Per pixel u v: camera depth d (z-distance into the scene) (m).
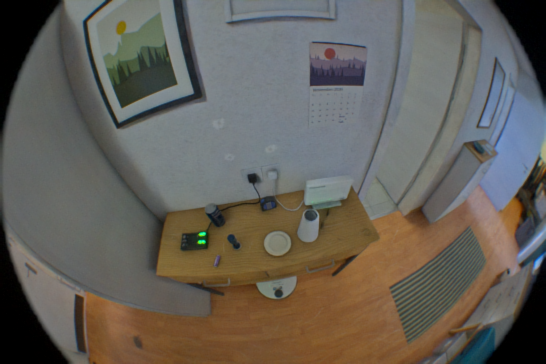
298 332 0.939
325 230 0.680
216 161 0.635
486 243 0.911
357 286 1.144
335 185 0.678
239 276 0.624
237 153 0.628
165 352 0.702
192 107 0.466
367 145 0.710
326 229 0.683
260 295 1.182
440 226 1.338
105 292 0.293
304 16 0.314
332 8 0.293
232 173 0.694
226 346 0.853
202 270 0.583
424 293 0.912
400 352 0.595
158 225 0.808
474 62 0.360
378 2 0.271
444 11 0.514
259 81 0.454
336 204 0.753
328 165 0.760
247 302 1.141
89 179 0.371
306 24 0.343
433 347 0.465
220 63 0.392
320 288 1.185
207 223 0.743
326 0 0.279
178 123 0.491
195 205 0.801
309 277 1.264
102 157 0.452
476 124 0.719
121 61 0.274
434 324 0.646
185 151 0.574
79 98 0.275
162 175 0.627
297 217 0.738
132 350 0.583
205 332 0.927
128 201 0.598
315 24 0.344
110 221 0.454
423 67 0.845
